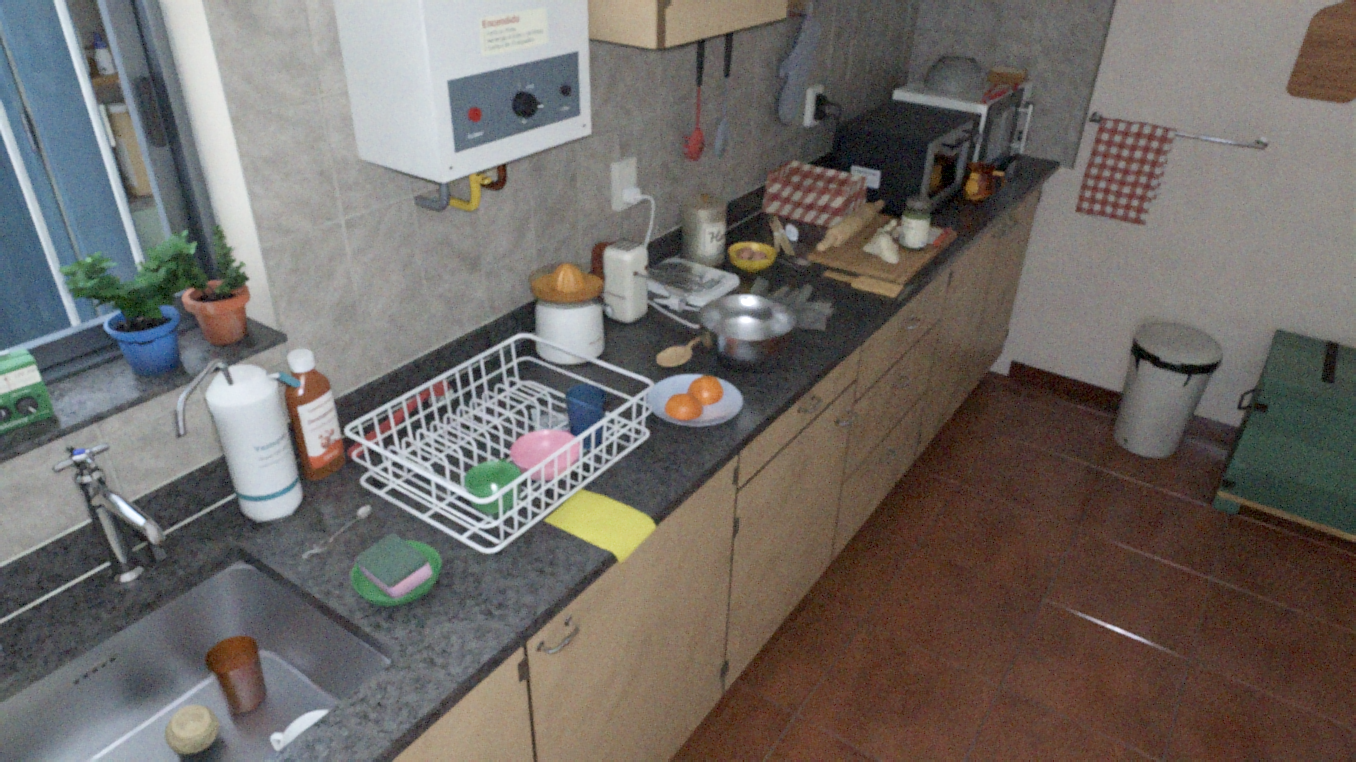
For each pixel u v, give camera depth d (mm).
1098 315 3329
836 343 1970
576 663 1464
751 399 1762
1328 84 2650
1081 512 2889
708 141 2356
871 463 2522
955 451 3167
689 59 2171
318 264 1487
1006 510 2889
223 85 1268
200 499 1419
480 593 1291
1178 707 2236
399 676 1160
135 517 1163
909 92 2908
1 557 1218
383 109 1398
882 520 2832
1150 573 2651
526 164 1819
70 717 1227
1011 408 3423
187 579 1316
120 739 1293
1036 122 3174
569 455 1410
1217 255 3021
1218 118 2857
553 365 1858
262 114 1327
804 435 2008
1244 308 3040
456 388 1771
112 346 1392
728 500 1770
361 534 1394
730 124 2420
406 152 1409
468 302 1806
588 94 1606
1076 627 2458
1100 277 3269
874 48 3029
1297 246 2879
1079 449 3196
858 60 2955
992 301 3139
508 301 1904
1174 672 2330
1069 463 3121
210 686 1380
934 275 2334
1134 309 3247
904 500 2922
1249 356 3093
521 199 1839
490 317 1873
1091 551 2728
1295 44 2669
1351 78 2614
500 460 1432
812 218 2588
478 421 1673
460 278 1766
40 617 1232
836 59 2820
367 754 1060
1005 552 2715
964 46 3207
